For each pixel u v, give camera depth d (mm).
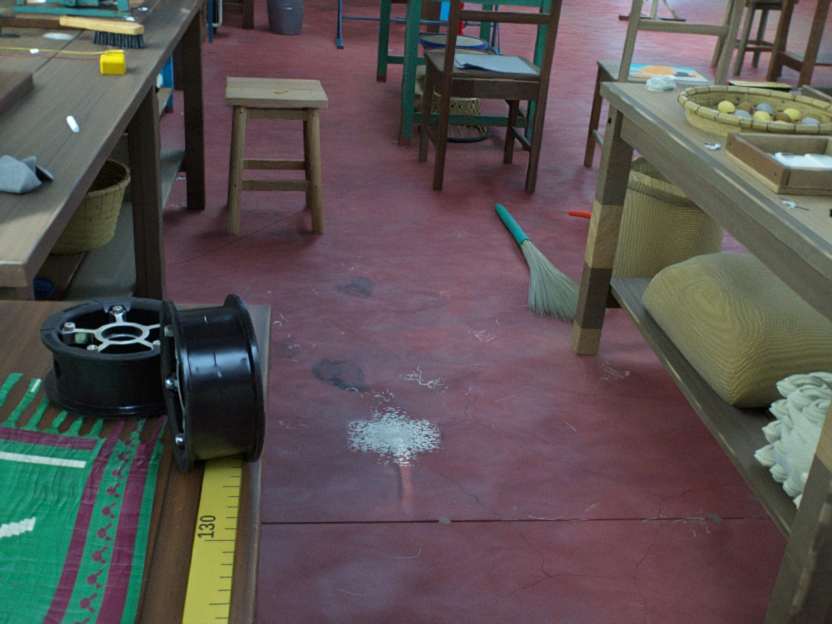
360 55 6036
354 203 3471
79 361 610
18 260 1003
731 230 1677
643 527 1864
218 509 555
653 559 1778
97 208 2338
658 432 2187
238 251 2983
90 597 483
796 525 1413
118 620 470
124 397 627
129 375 622
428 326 2599
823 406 1560
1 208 1135
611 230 2363
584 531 1839
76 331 654
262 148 4021
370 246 3101
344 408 2184
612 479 2004
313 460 1989
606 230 2361
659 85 2219
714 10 9460
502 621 1605
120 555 513
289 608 1597
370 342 2490
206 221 3200
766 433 1691
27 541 518
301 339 2477
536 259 3020
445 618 1601
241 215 3275
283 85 3120
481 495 1921
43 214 1127
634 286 2442
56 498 553
